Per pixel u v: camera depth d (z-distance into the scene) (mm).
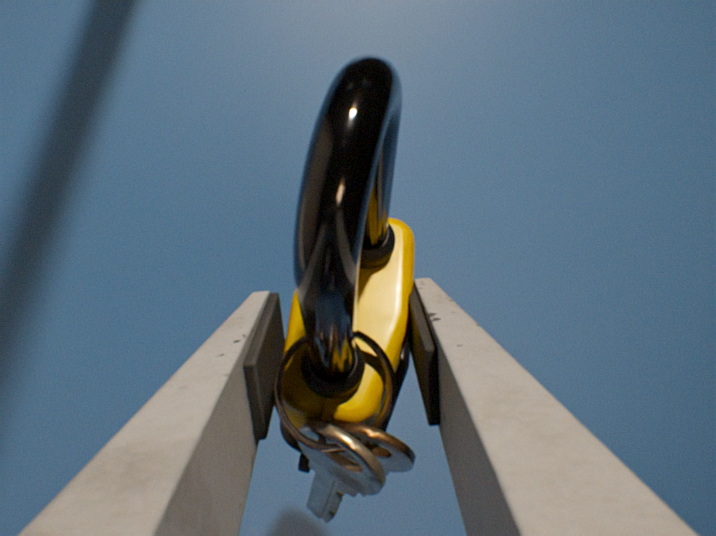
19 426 230
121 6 239
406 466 96
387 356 97
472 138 256
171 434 62
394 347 102
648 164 265
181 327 239
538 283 257
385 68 62
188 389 72
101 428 234
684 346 265
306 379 94
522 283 256
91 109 237
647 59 267
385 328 103
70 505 51
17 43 234
